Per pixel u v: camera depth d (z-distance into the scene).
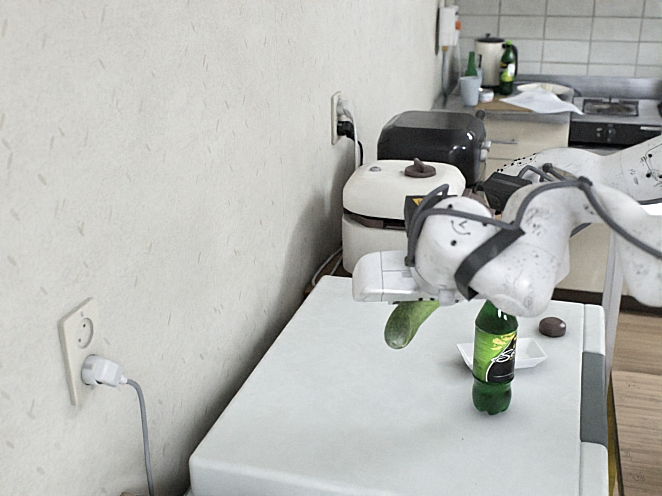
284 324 1.783
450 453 1.164
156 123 1.150
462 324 1.521
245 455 1.167
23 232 0.890
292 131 1.710
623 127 3.144
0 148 0.842
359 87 2.202
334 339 1.475
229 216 1.432
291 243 1.776
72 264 0.985
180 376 1.304
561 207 0.852
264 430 1.222
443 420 1.239
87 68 0.976
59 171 0.942
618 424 1.484
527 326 1.510
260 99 1.520
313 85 1.817
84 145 0.985
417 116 2.130
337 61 1.978
